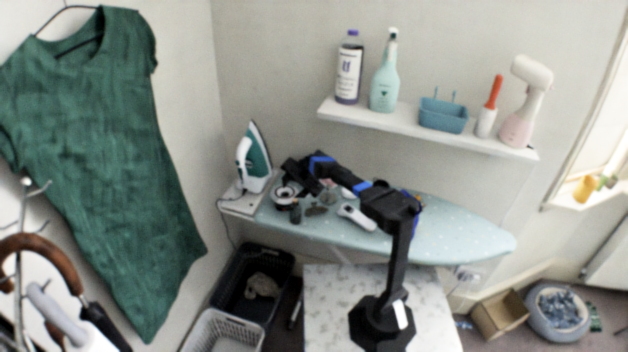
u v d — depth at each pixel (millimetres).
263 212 1120
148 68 735
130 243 809
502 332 1559
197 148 1197
